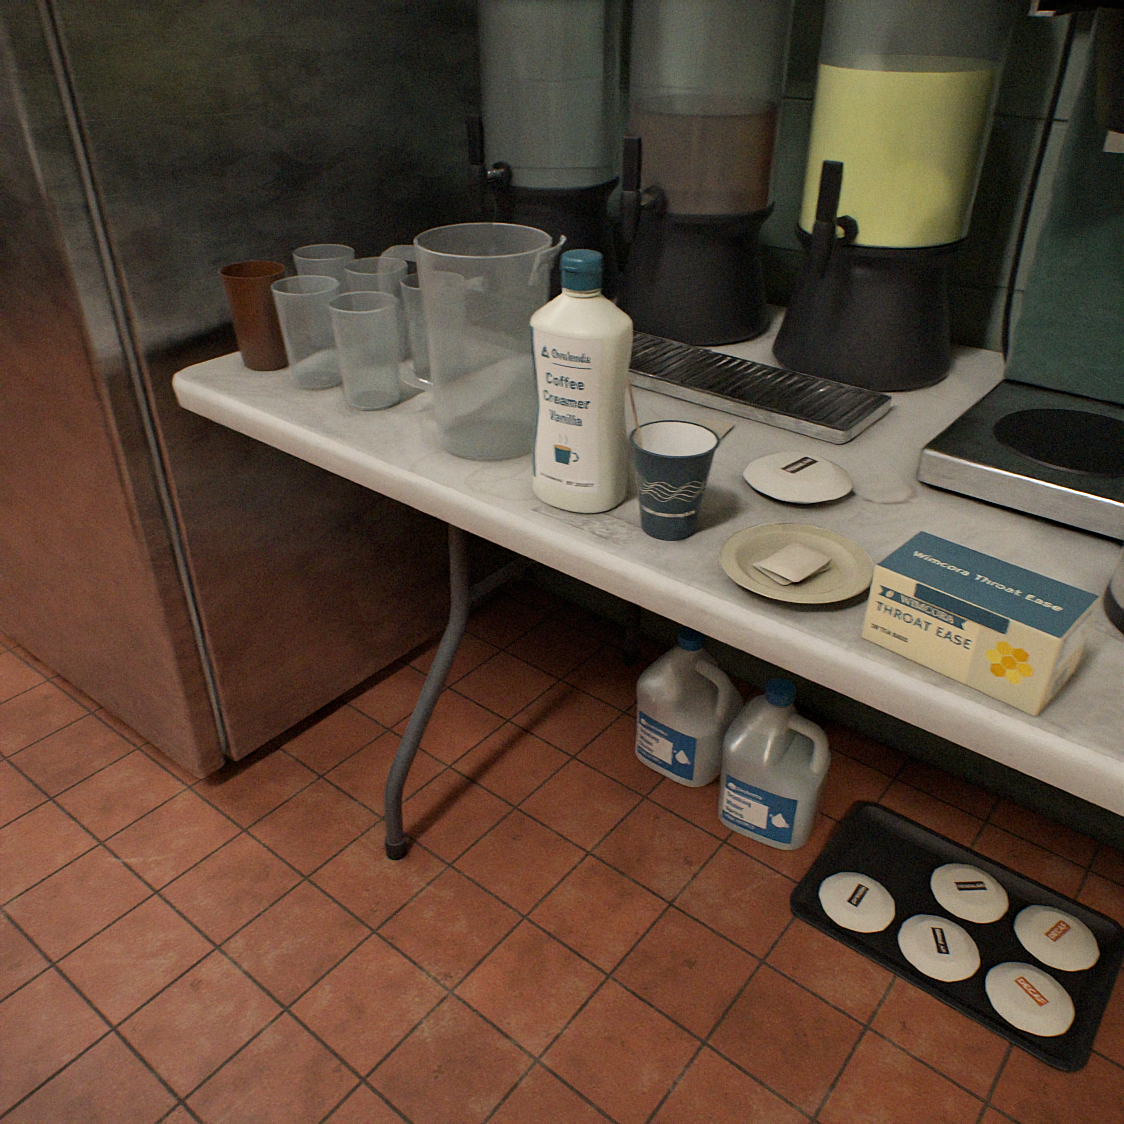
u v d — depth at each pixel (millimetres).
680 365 1230
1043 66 1195
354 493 1663
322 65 1355
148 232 1241
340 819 1597
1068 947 1374
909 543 766
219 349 1372
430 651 1979
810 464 982
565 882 1491
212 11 1216
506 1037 1281
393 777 1448
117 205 1201
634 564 867
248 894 1471
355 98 1413
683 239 1293
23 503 1589
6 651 1974
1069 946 1376
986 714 703
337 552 1677
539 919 1435
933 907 1455
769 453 1060
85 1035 1286
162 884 1487
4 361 1402
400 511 1766
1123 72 793
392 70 1447
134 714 1674
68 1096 1220
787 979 1356
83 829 1579
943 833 1581
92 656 1685
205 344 1352
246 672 1606
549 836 1568
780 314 1467
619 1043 1275
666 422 907
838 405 1124
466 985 1344
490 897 1467
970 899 1440
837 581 836
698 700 1629
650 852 1542
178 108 1221
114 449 1305
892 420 1137
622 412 916
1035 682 686
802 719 1497
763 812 1519
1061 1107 1216
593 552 888
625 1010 1314
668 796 1644
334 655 1755
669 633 1980
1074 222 1015
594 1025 1296
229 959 1378
